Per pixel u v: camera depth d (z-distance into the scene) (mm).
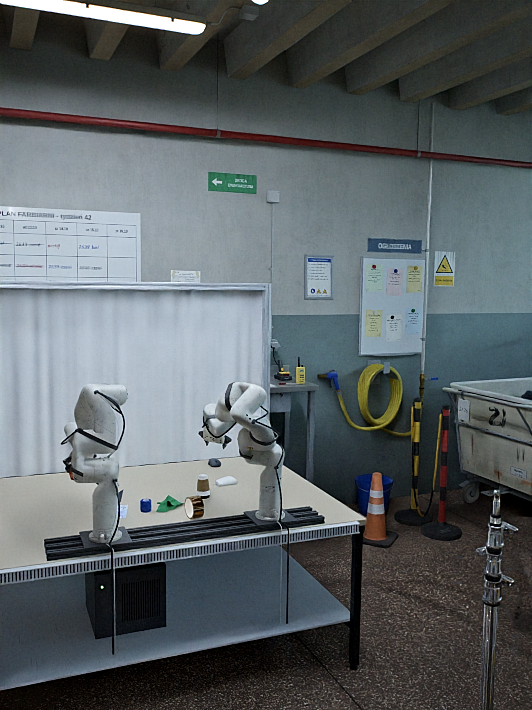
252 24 4088
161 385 3769
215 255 4678
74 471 2534
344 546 4458
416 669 3048
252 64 4299
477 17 3637
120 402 2684
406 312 5326
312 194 4917
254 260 4795
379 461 5388
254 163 4719
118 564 2539
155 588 2912
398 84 5100
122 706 2758
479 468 5112
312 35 4353
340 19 4023
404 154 5040
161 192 4487
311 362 5057
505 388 5552
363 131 5026
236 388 2755
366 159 5060
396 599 3720
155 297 3711
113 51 4100
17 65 4070
